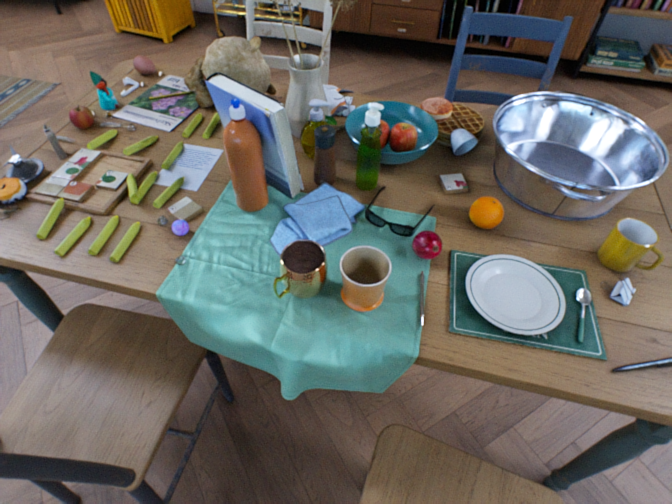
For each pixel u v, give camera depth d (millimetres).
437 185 1097
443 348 791
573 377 757
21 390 1023
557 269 913
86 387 1030
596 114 1131
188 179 1096
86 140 1200
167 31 3260
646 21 2982
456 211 1035
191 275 892
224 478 1312
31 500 1264
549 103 1156
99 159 1136
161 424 976
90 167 1112
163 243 950
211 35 3417
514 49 2891
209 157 1158
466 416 1449
